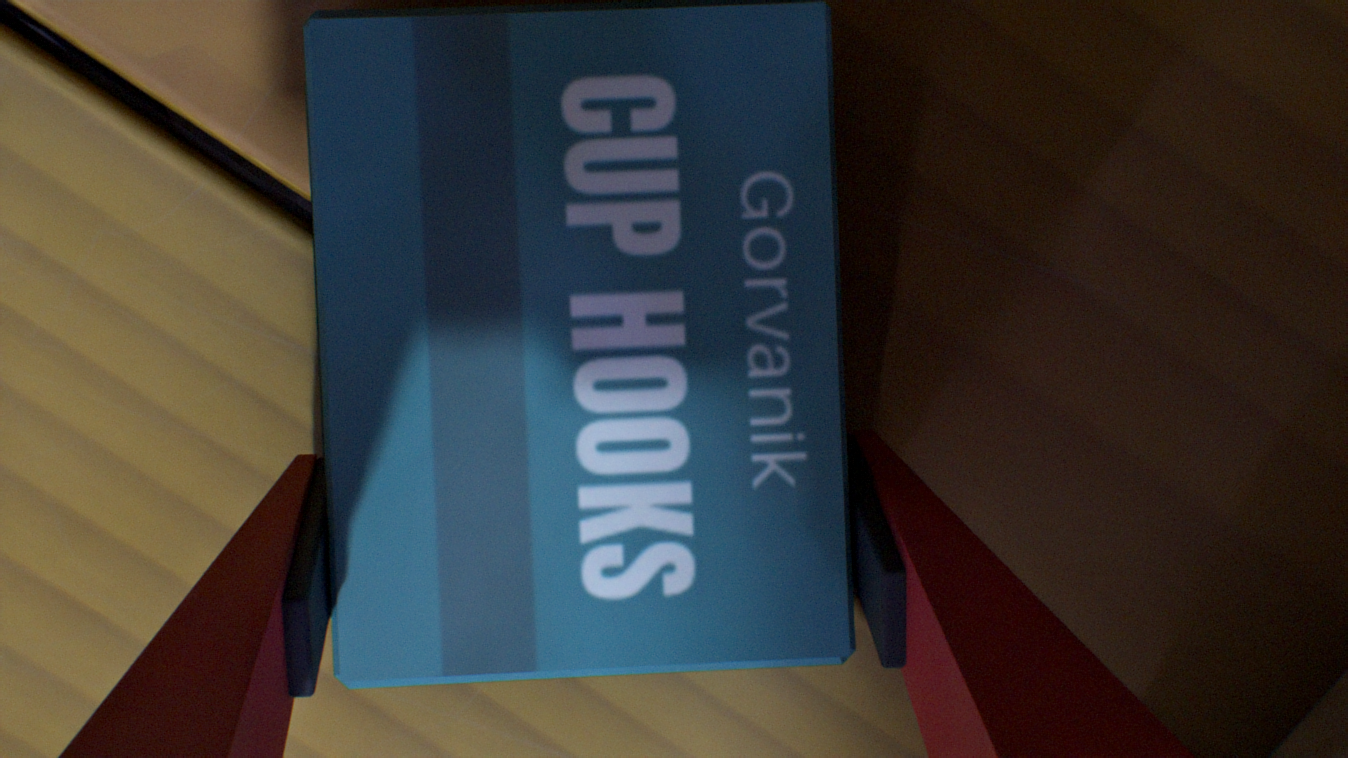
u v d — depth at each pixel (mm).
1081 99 221
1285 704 224
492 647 198
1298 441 223
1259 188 222
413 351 197
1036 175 221
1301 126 222
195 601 179
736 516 199
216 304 218
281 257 219
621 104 197
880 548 190
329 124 196
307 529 197
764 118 198
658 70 197
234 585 182
